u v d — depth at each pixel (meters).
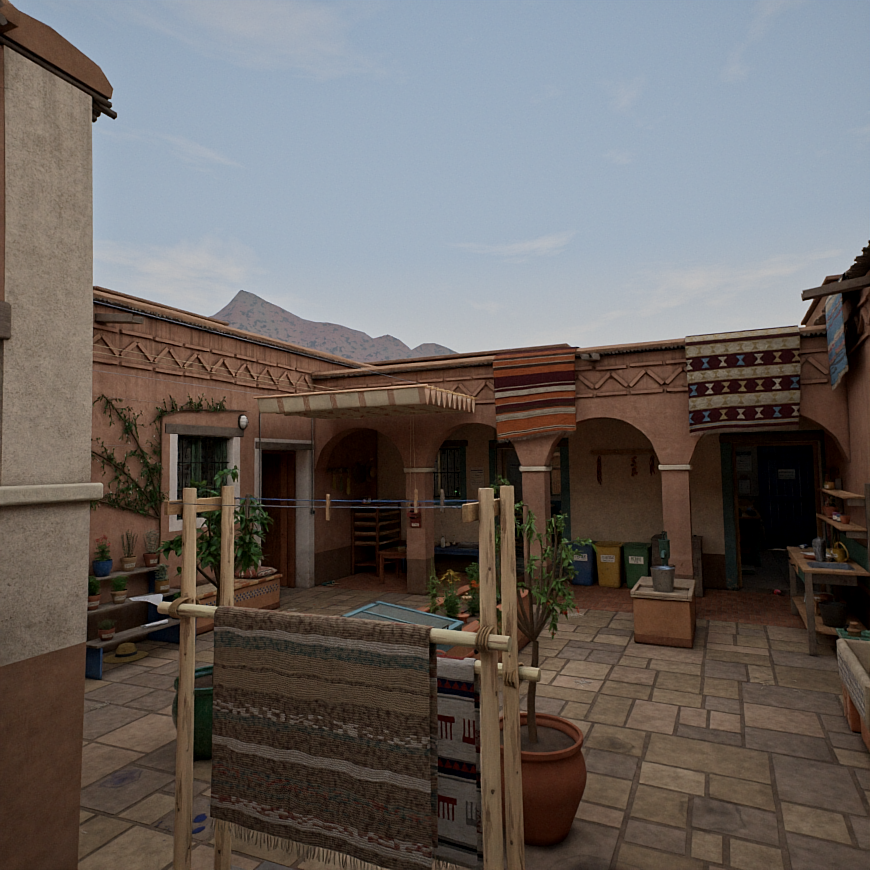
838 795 3.559
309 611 8.032
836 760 3.969
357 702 2.225
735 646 6.318
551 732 3.367
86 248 2.274
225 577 2.878
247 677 2.432
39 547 2.082
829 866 2.954
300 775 2.305
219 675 2.491
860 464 6.396
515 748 2.282
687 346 7.435
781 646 6.320
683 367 7.601
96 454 6.393
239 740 2.434
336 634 2.276
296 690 2.334
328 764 2.264
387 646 2.187
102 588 6.440
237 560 4.373
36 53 2.152
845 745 4.164
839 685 5.249
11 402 2.019
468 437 10.798
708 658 5.941
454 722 2.435
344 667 2.256
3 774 1.972
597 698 4.966
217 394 7.965
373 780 2.179
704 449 9.241
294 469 9.705
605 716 4.609
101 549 6.270
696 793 3.562
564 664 5.796
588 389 8.062
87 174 2.293
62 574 2.149
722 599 8.438
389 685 2.175
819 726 4.450
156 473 7.079
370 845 2.170
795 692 5.084
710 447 9.209
